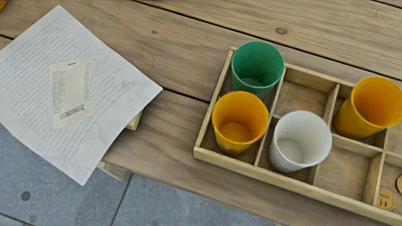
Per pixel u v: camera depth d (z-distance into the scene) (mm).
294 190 557
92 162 587
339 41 660
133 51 651
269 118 559
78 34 662
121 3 685
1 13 677
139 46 655
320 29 668
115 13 678
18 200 1365
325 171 575
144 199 1369
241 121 587
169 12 679
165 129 602
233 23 672
